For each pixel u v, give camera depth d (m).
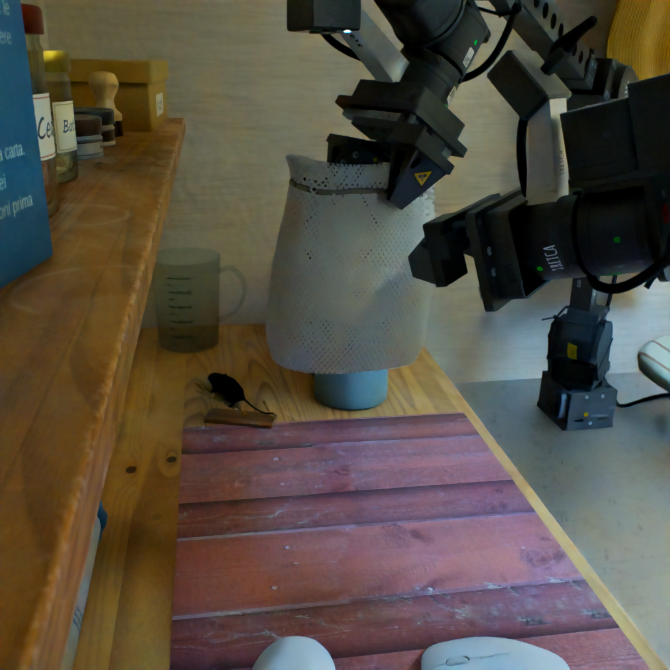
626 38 1.126
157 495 0.793
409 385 1.075
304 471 0.844
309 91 1.187
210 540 0.720
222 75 1.158
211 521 0.750
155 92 0.927
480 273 0.495
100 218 0.420
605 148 0.442
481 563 0.697
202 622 0.616
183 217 1.226
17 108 0.298
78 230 0.391
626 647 0.601
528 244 0.493
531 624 0.623
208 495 0.794
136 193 0.497
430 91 0.564
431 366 1.144
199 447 0.890
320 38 1.162
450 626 0.618
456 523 0.756
